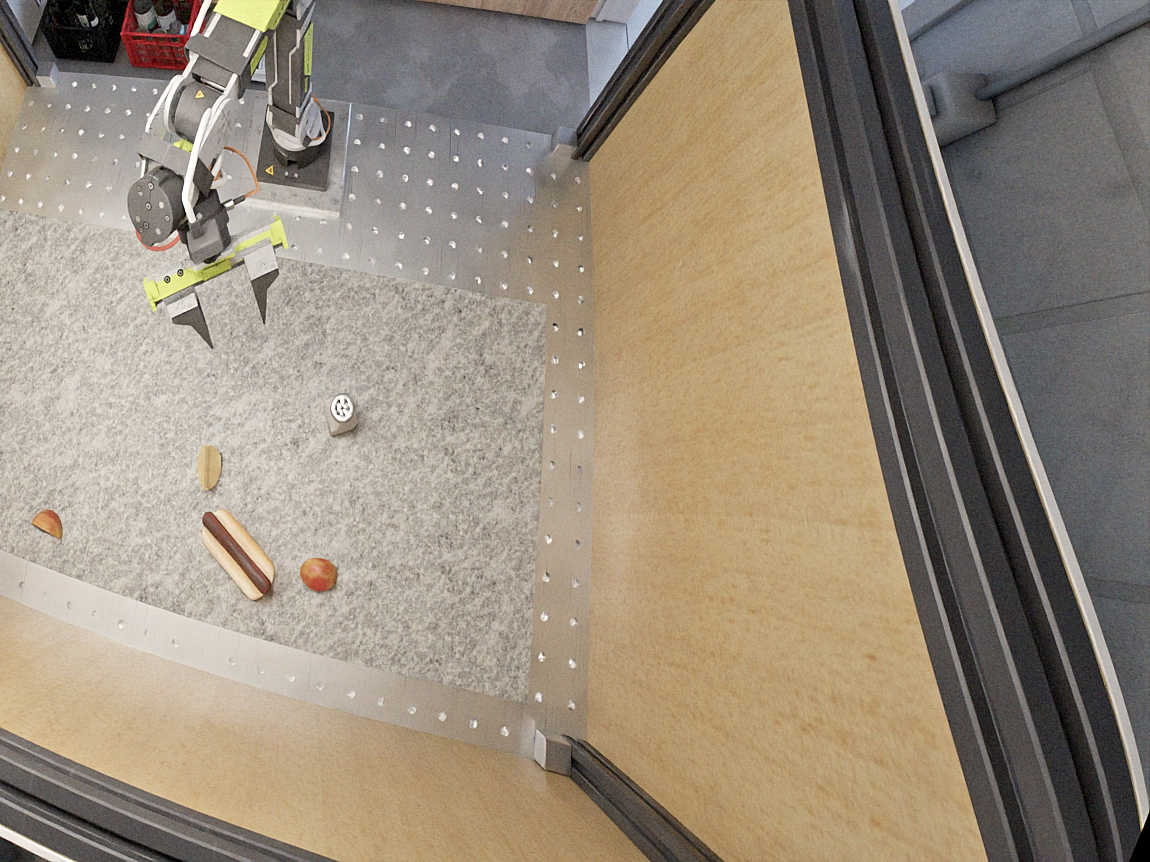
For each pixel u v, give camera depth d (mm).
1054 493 640
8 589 966
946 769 373
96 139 1218
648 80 812
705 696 557
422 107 2136
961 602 348
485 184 1048
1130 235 616
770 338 531
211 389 1018
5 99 1216
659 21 747
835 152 448
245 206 1114
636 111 853
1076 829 299
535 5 2120
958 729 339
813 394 478
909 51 441
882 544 414
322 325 1020
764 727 490
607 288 901
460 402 939
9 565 979
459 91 2131
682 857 521
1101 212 637
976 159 743
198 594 916
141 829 365
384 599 868
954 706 342
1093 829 304
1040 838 307
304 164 1074
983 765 329
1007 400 359
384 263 1036
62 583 956
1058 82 686
